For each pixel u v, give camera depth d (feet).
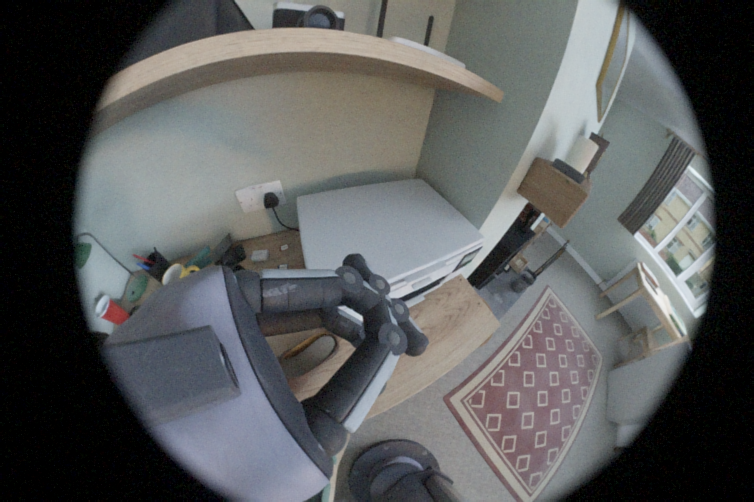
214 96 0.657
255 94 0.835
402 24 0.883
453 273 1.547
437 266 1.080
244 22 0.313
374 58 0.496
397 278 0.964
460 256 1.250
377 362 0.187
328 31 0.351
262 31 0.253
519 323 3.611
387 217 1.330
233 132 0.917
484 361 2.900
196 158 0.831
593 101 1.039
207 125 0.751
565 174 0.936
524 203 1.838
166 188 0.754
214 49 0.205
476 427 1.820
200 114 0.666
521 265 4.979
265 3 0.397
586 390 1.854
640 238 3.164
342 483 0.922
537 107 0.767
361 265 0.337
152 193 0.667
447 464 1.297
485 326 1.338
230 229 1.412
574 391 1.953
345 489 0.838
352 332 0.326
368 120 1.459
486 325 1.346
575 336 3.170
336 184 1.792
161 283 0.819
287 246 1.651
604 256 4.637
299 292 0.206
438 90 1.454
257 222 1.563
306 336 1.083
